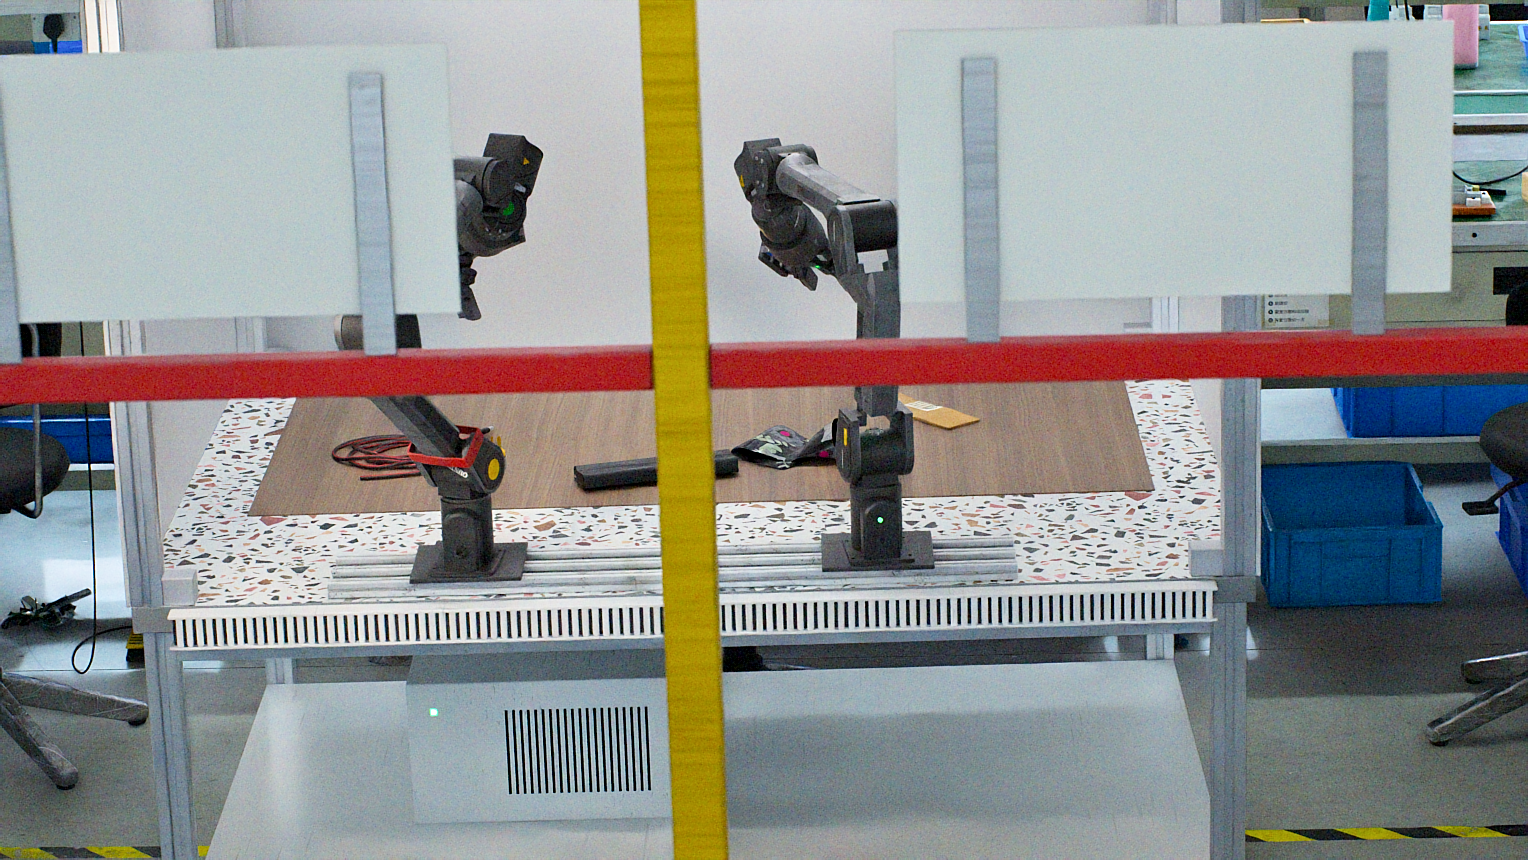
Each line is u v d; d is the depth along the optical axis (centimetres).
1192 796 559.4
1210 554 500.1
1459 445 737.5
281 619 499.7
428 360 297.9
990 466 547.3
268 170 295.2
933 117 292.4
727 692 605.4
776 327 603.9
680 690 303.7
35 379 299.3
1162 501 530.8
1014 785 565.7
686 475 298.9
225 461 561.7
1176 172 292.9
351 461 557.1
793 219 524.9
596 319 603.6
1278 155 292.3
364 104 293.1
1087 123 292.1
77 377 299.2
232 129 294.4
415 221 295.9
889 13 590.3
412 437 493.8
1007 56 290.9
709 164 596.8
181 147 294.9
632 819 558.1
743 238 600.0
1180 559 507.7
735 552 511.4
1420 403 795.4
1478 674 662.5
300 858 548.0
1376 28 289.4
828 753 579.9
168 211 296.3
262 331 600.3
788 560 506.6
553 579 502.4
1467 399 794.9
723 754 306.5
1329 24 289.4
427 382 298.4
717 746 304.9
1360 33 289.5
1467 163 694.7
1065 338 297.1
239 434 574.2
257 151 294.8
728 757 579.6
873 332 494.5
